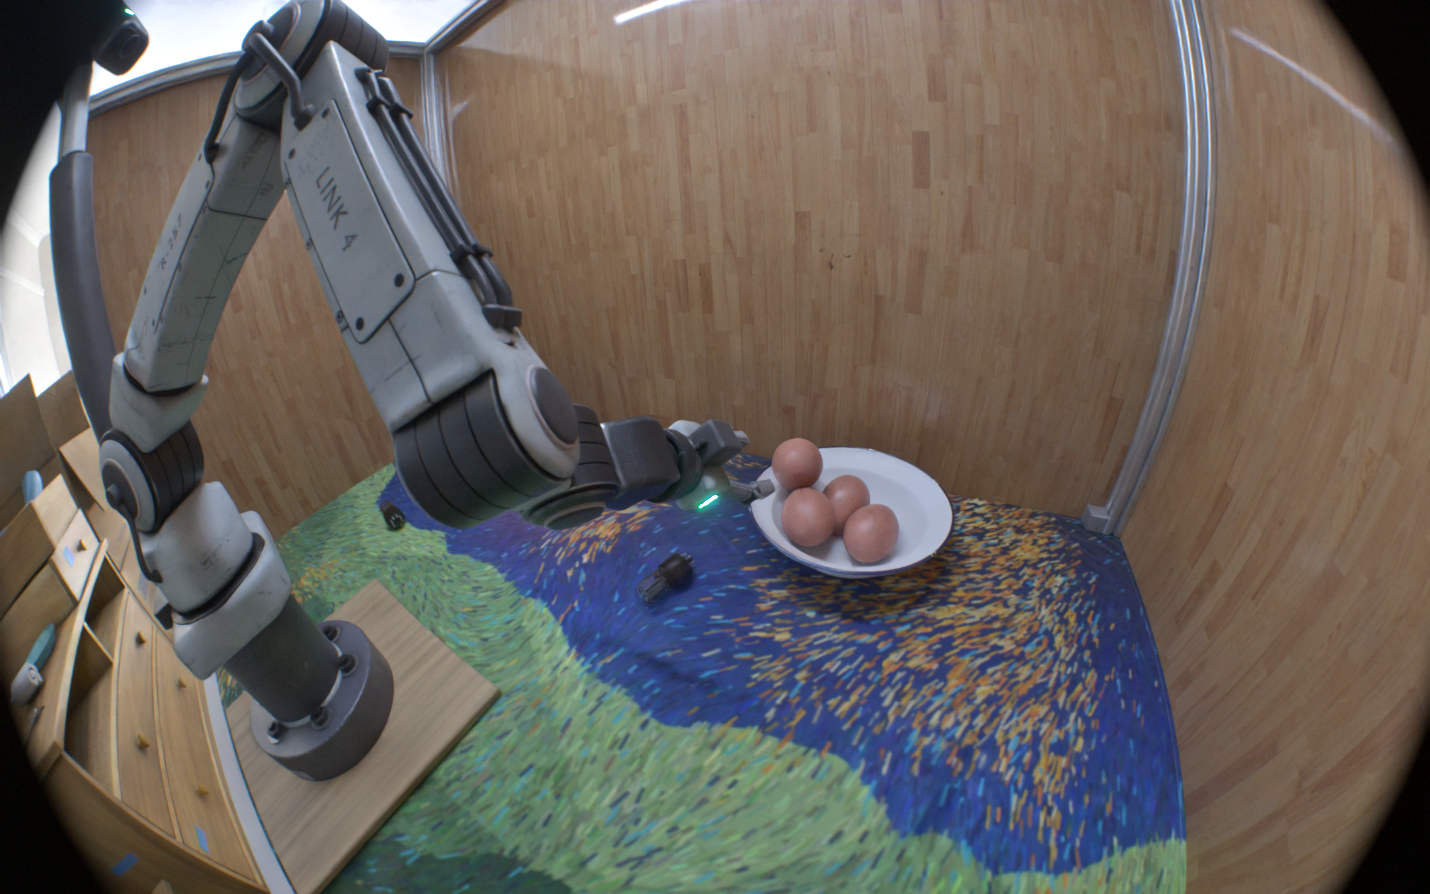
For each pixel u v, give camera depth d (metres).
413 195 0.110
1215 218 0.204
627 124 0.485
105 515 0.393
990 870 0.170
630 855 0.214
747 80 0.397
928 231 0.409
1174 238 0.262
